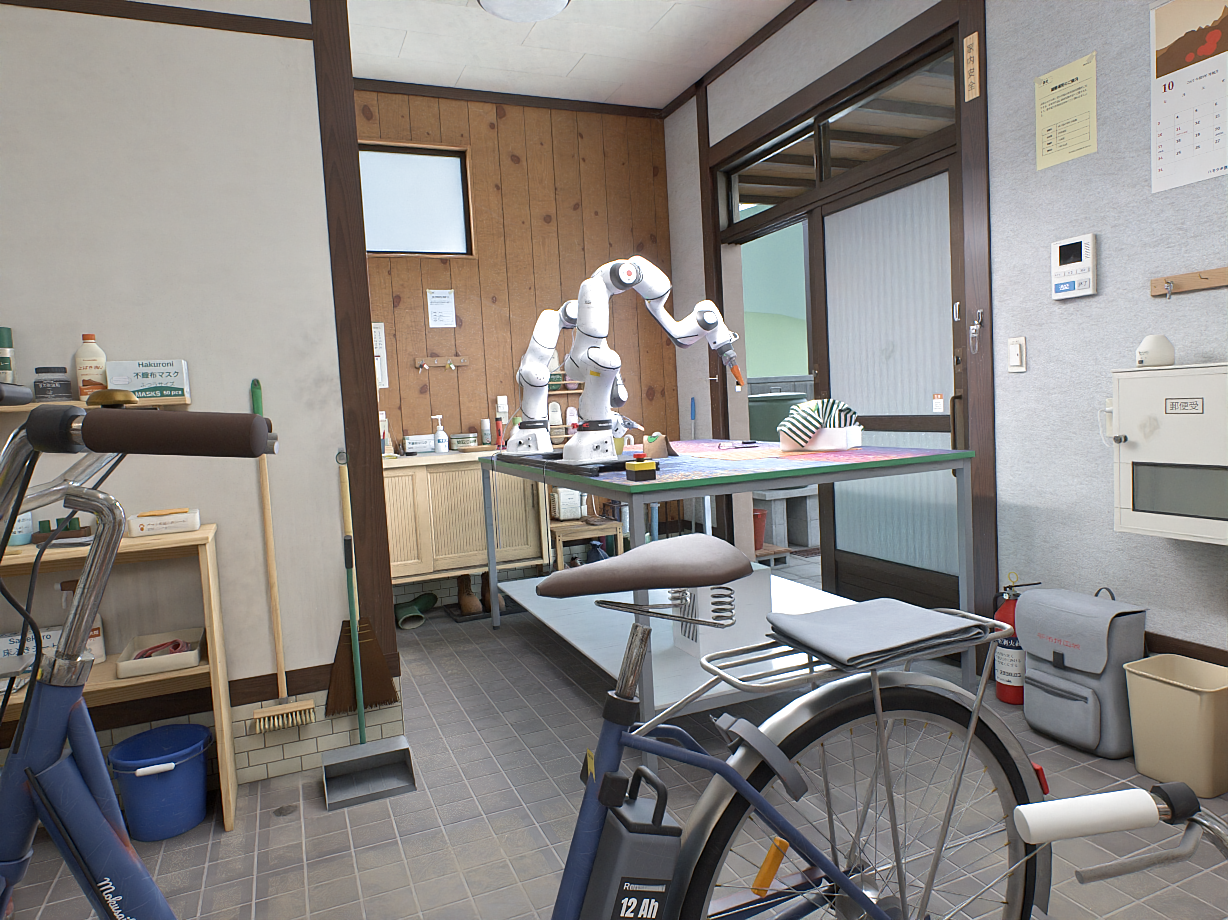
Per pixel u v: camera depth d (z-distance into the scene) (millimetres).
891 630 1113
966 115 2850
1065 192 2539
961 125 2874
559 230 4732
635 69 4338
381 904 1807
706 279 4620
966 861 1844
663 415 5057
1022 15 2629
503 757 2533
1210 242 2162
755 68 4033
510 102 4569
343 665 2509
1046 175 2595
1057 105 2539
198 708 2386
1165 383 2131
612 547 4754
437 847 2031
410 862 1970
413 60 4073
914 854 1885
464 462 4133
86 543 2043
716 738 2584
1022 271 2706
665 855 961
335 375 2505
